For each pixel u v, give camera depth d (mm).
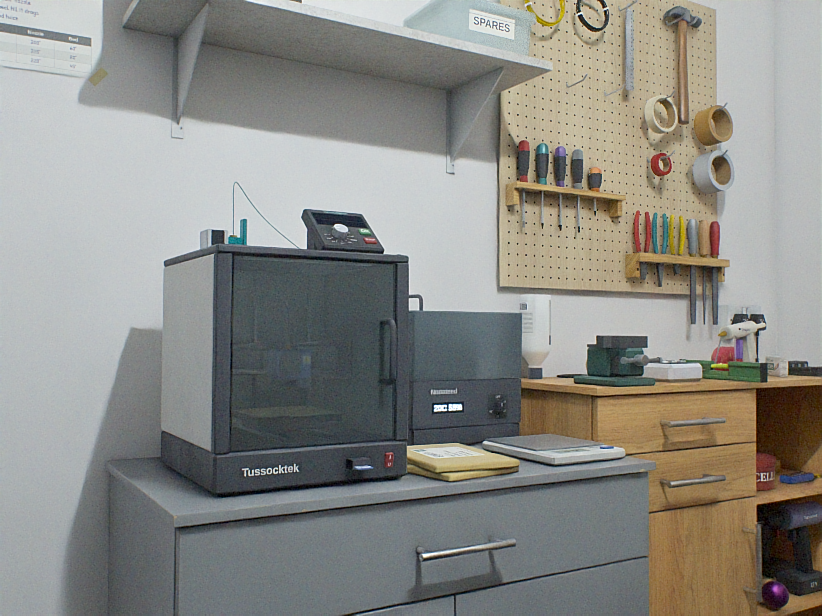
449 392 1541
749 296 2284
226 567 1001
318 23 1381
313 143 1594
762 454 1950
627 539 1359
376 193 1665
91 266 1374
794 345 2293
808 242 2263
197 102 1475
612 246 1983
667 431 1616
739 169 2274
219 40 1465
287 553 1043
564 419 1598
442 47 1494
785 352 2317
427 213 1729
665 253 2038
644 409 1584
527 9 1817
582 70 1945
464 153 1783
